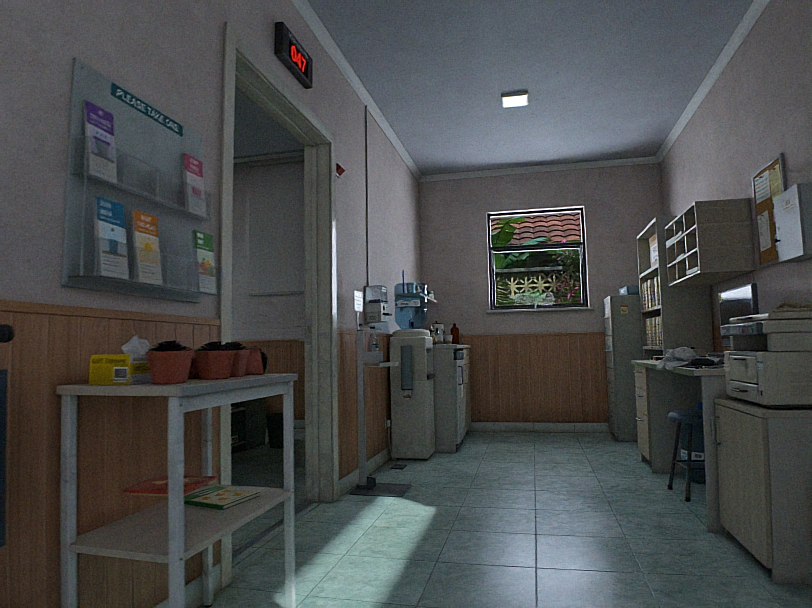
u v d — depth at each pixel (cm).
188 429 182.7
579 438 507.2
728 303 314.1
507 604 181.7
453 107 424.9
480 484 346.3
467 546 237.6
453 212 588.6
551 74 373.5
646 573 202.6
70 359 135.8
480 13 302.5
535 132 477.3
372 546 239.9
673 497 302.4
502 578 203.0
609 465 389.8
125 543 127.9
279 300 627.9
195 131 194.3
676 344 405.0
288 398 180.5
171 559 119.9
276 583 201.7
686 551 222.1
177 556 119.7
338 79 349.9
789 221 256.4
